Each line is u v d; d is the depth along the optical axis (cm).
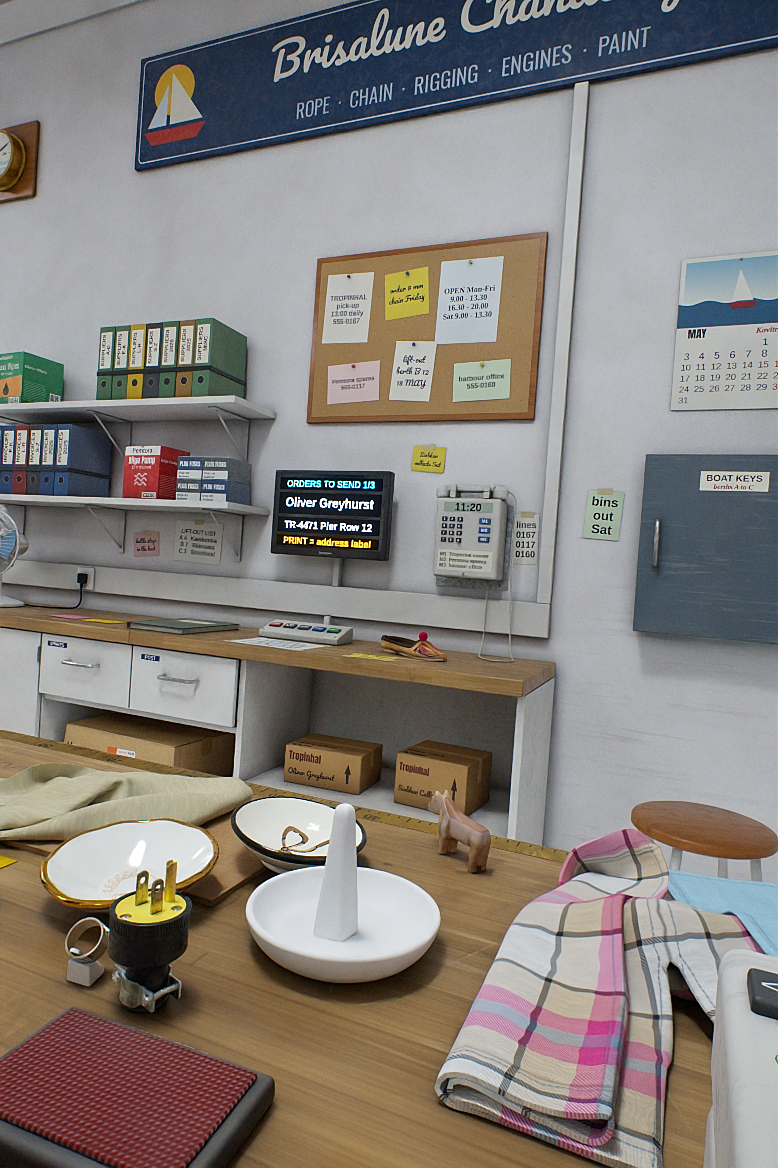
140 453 250.1
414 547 231.3
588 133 211.3
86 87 289.0
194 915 44.7
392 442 234.8
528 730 179.7
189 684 210.2
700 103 199.5
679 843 152.7
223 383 242.3
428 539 229.5
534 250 215.5
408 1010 36.6
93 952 36.6
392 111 233.8
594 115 210.7
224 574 260.1
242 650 201.0
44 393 278.0
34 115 300.3
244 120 256.4
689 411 199.7
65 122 293.3
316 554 232.7
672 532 191.3
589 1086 29.7
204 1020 34.7
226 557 259.8
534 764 190.6
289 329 250.6
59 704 242.6
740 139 195.4
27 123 299.3
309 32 246.4
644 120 205.2
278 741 224.4
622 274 207.1
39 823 53.1
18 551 263.6
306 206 248.5
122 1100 27.4
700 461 188.8
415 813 190.3
